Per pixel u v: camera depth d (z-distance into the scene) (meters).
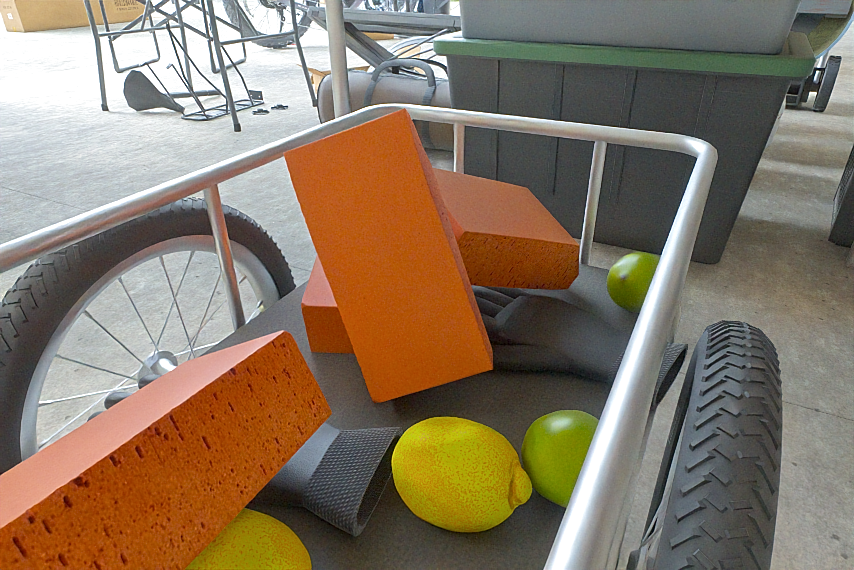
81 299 0.484
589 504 0.199
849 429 0.808
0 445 0.443
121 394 0.479
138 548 0.243
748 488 0.256
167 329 1.042
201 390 0.293
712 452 0.270
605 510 0.198
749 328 0.363
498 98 1.272
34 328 0.447
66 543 0.219
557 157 1.279
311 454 0.417
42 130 2.302
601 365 0.510
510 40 1.225
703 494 0.259
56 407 0.861
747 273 1.211
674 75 1.082
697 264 1.248
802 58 0.966
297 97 2.828
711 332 0.366
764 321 1.050
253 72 3.484
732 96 1.055
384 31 1.827
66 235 0.416
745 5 1.000
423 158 0.458
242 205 1.573
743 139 1.083
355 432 0.439
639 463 0.456
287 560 0.308
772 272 1.214
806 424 0.817
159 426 0.266
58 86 3.132
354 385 0.521
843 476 0.735
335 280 0.452
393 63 1.967
